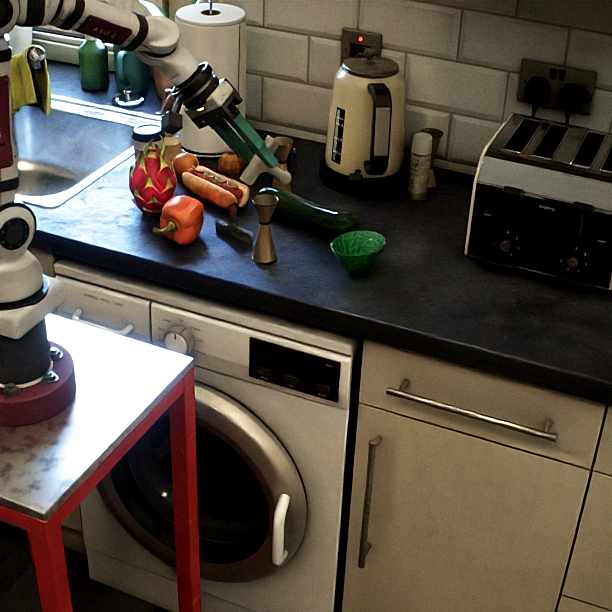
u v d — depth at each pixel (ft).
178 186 6.839
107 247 6.135
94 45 8.064
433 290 5.857
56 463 4.834
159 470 7.225
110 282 6.260
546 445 5.590
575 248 5.819
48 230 6.286
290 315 5.795
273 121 7.604
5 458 4.847
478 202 5.931
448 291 5.854
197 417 6.265
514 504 5.871
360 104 6.545
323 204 6.692
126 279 6.255
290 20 7.156
